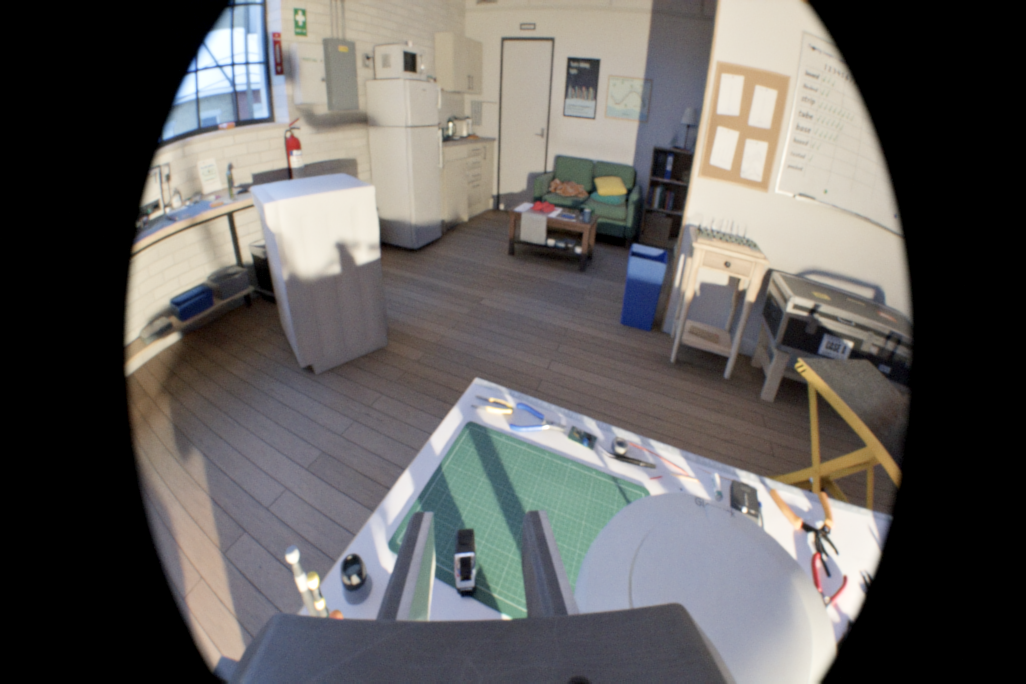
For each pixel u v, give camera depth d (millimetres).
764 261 2074
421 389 2144
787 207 2276
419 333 2657
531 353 2541
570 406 2111
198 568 1161
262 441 1713
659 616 71
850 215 2052
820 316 1961
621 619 70
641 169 4970
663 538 217
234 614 1073
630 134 4864
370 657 60
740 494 626
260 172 2784
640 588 192
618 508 615
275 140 2850
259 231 2888
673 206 4939
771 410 2191
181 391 1928
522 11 4802
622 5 4320
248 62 2602
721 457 1851
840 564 524
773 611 178
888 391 1183
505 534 565
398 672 58
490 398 817
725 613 178
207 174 2336
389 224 4051
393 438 1818
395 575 96
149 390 1889
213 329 2510
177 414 1775
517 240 4160
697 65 4241
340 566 456
